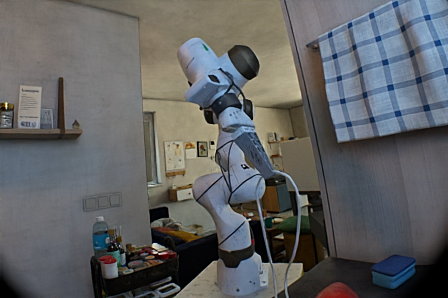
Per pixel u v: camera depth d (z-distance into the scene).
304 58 0.720
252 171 0.793
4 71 1.222
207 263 1.547
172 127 4.201
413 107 0.454
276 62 3.140
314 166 2.768
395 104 0.482
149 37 2.171
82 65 1.514
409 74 0.463
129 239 1.414
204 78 0.439
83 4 1.608
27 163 1.193
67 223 1.235
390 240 0.503
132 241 1.422
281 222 2.465
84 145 1.404
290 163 3.016
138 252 1.271
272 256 2.421
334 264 0.561
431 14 0.423
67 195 1.275
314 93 0.690
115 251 1.139
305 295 0.448
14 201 1.106
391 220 0.508
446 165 0.431
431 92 0.420
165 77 3.193
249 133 0.459
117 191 1.452
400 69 0.477
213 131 4.750
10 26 1.287
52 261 1.132
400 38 0.479
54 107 1.351
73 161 1.343
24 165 1.181
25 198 1.143
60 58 1.437
